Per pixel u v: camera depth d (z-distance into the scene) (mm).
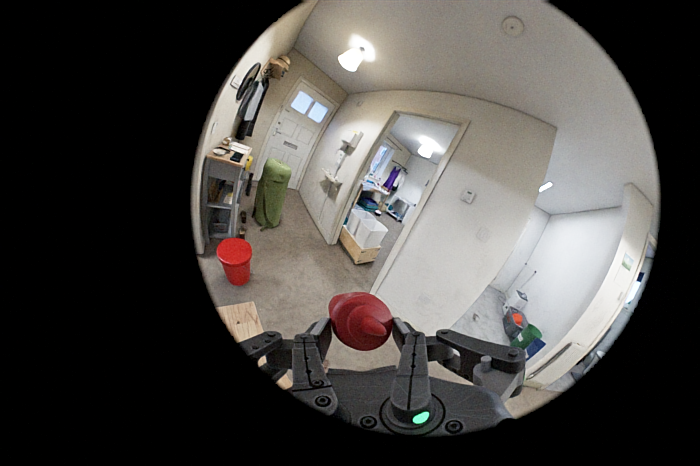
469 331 1219
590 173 839
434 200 1114
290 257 938
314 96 1591
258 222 896
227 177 363
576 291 892
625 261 361
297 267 911
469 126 1092
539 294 1566
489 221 939
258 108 823
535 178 845
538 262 2183
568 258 1374
